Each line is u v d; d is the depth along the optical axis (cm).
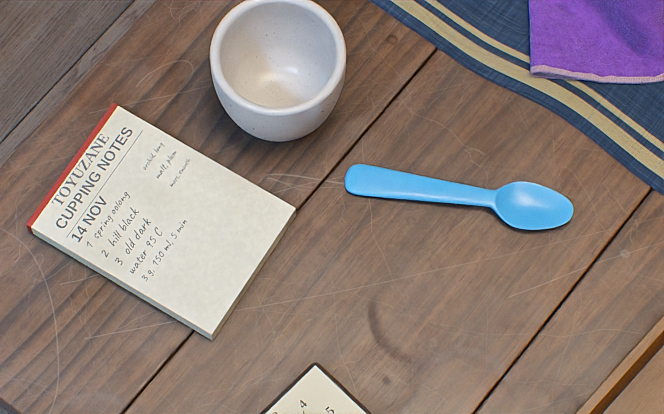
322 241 130.7
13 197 131.8
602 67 135.0
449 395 126.8
